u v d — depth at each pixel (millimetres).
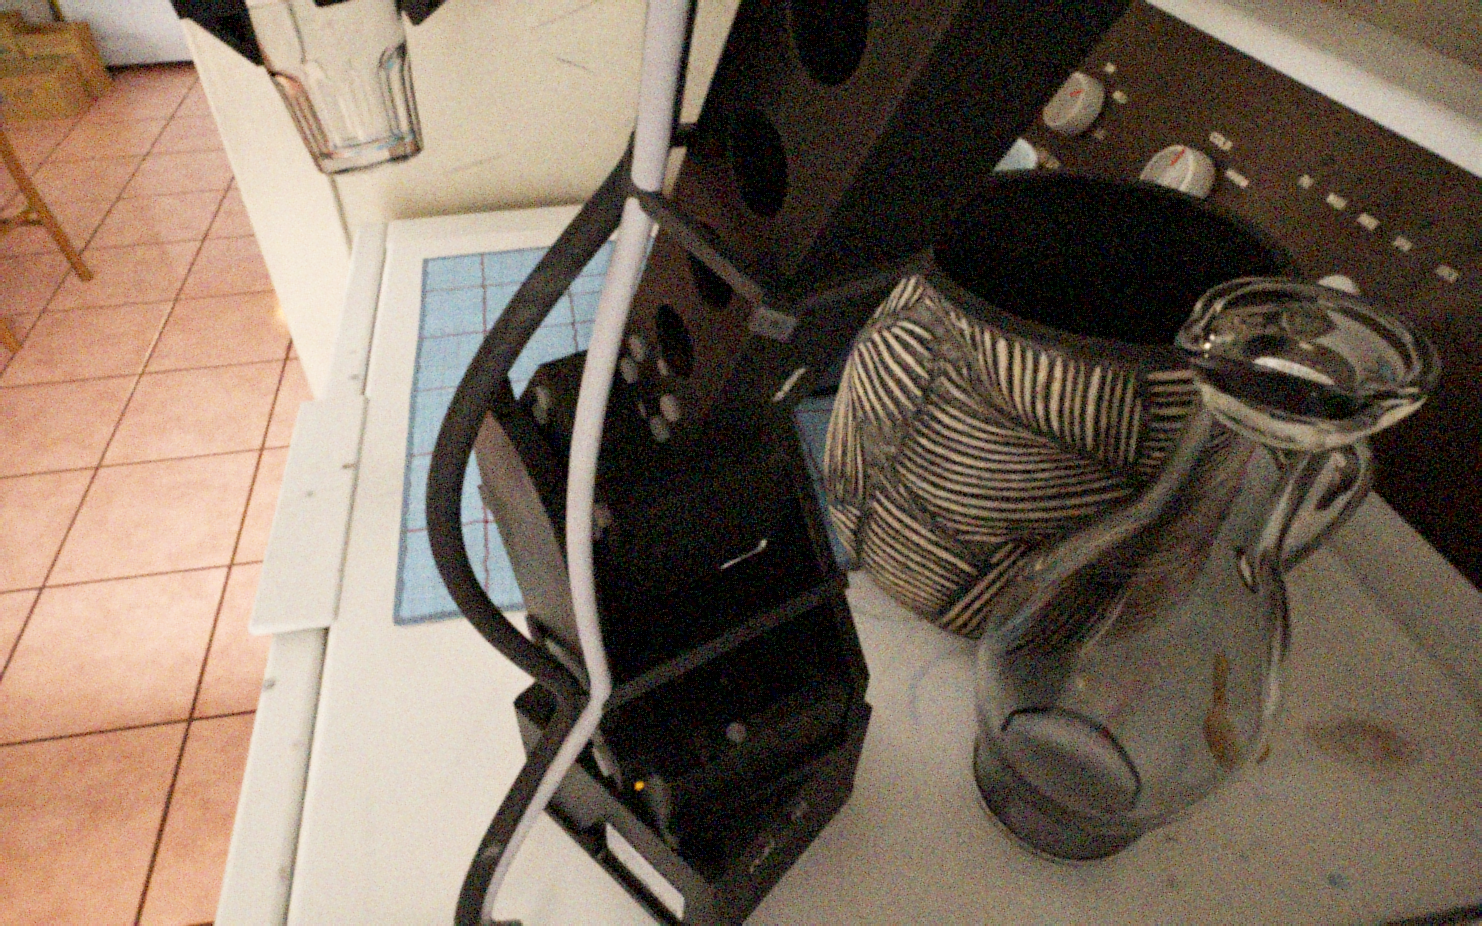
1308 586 437
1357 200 482
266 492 1824
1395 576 432
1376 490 445
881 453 373
